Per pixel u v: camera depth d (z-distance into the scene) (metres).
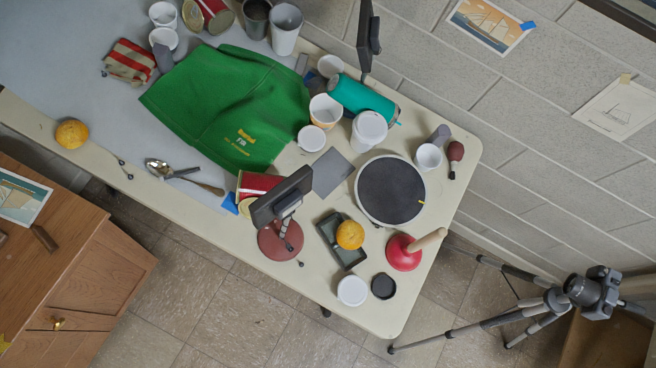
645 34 0.861
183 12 1.320
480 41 1.082
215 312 1.831
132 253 1.453
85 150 1.187
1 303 1.012
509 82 1.157
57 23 1.202
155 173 1.190
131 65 1.254
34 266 1.044
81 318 1.338
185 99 1.268
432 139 1.294
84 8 1.245
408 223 1.227
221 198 1.207
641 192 1.271
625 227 1.447
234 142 1.255
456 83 1.255
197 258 1.879
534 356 1.988
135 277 1.645
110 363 1.720
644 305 1.837
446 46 1.156
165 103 1.255
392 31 1.203
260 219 0.885
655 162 1.152
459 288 2.022
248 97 1.295
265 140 1.271
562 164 1.332
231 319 1.833
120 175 1.183
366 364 1.866
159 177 1.188
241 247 1.180
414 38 1.186
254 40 1.354
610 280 1.078
